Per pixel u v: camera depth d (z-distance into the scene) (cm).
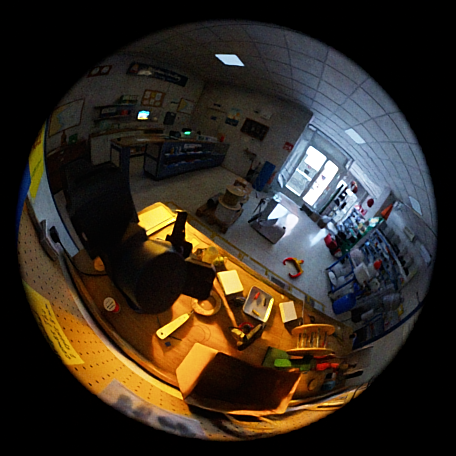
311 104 179.7
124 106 153.6
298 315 55.5
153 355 24.2
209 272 15.2
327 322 56.0
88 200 6.3
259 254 208.5
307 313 57.5
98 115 108.3
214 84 275.7
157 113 256.0
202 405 7.3
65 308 7.0
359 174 362.5
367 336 120.6
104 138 156.2
